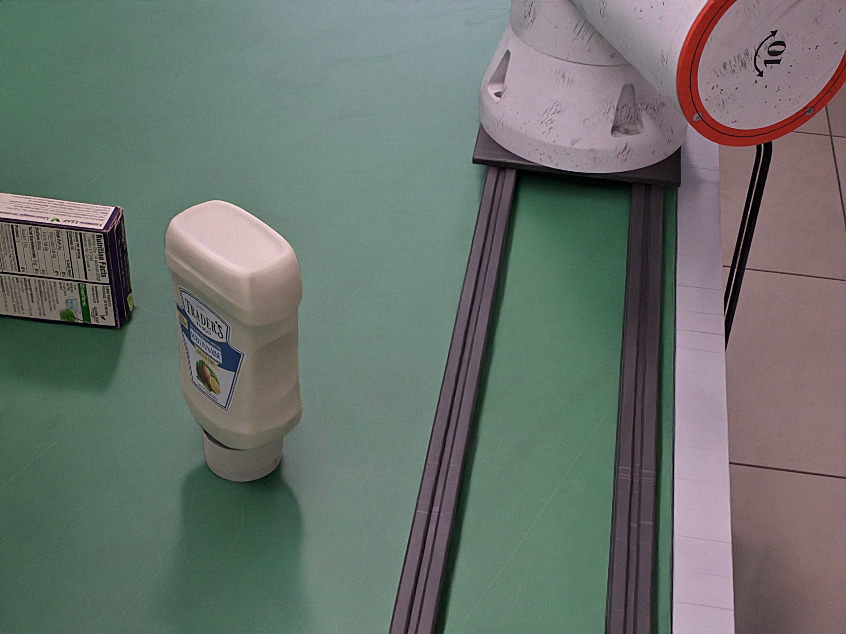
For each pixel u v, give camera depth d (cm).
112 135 97.9
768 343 202.4
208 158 96.0
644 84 89.8
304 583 66.6
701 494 72.8
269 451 71.2
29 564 66.8
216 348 66.0
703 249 90.4
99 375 77.8
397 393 77.6
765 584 166.2
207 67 106.2
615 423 76.4
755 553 170.0
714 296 86.4
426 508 68.0
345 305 83.7
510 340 81.7
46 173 93.7
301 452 73.6
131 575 66.5
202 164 95.4
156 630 64.0
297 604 65.6
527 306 84.4
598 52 87.9
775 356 200.1
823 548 171.1
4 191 91.8
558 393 78.2
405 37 111.4
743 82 74.1
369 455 73.7
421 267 87.1
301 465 72.9
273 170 95.2
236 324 63.8
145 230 89.0
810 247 222.1
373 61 108.0
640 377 77.0
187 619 64.6
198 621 64.5
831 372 197.8
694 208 94.1
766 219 227.9
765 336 203.7
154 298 83.5
